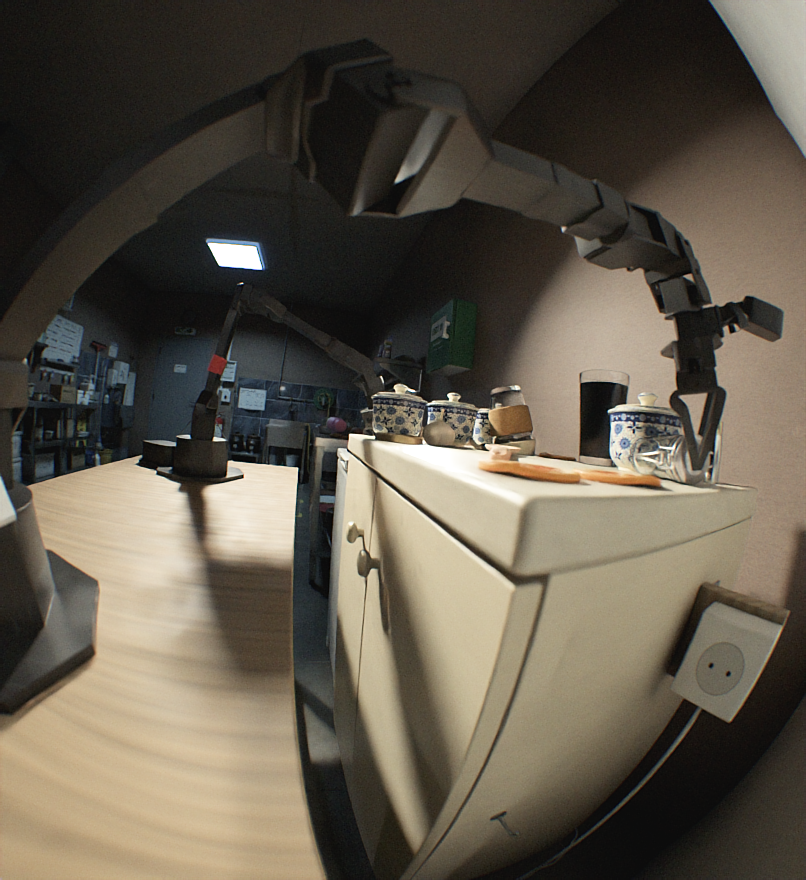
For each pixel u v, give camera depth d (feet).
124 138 3.498
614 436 1.251
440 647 0.617
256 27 1.902
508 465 0.619
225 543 1.066
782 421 1.044
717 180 1.167
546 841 0.740
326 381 16.796
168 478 1.824
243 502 1.641
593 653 0.499
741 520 0.740
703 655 0.490
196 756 0.249
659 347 2.031
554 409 3.247
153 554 0.829
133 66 1.544
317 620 4.541
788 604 0.744
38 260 0.228
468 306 5.119
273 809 0.204
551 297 3.359
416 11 1.953
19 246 3.463
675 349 0.639
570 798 0.629
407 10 1.938
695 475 0.749
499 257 4.524
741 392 1.358
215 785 0.211
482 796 0.460
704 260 1.530
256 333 15.575
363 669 1.305
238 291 2.131
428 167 0.464
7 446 0.341
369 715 1.127
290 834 0.167
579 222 0.627
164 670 0.402
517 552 0.416
